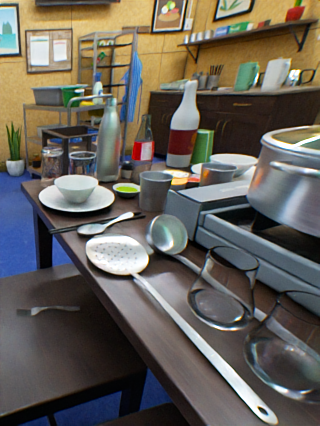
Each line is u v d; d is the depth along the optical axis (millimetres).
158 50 3382
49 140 2864
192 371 310
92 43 3178
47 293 857
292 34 2457
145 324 372
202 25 3236
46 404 571
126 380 634
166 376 311
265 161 404
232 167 693
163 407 544
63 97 2397
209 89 2889
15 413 556
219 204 500
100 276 469
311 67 2367
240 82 2477
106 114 801
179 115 900
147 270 474
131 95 3454
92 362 638
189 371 311
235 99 2499
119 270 475
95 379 601
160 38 3329
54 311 788
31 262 1745
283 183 371
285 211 372
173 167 969
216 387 294
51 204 723
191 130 898
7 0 2825
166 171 752
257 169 428
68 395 579
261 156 420
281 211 378
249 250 418
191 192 532
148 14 3188
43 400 570
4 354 673
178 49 3433
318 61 2320
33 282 909
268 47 2638
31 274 948
